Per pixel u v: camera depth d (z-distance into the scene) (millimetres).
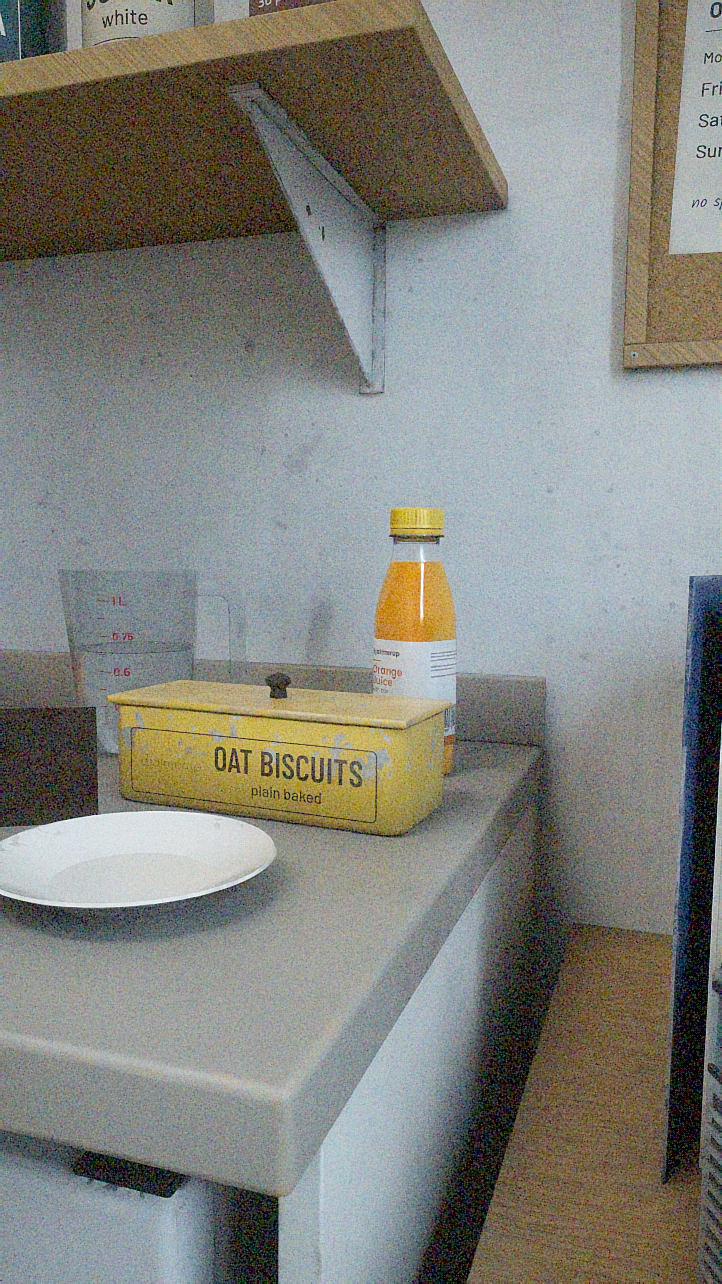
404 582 689
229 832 518
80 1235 381
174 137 669
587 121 780
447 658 700
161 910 428
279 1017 344
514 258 810
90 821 528
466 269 823
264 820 593
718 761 515
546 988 864
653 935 818
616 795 827
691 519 785
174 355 921
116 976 376
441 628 694
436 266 831
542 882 856
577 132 783
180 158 705
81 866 490
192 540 934
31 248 922
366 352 834
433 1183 512
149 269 920
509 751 803
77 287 947
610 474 802
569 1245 452
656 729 811
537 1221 468
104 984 369
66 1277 386
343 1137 361
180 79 586
